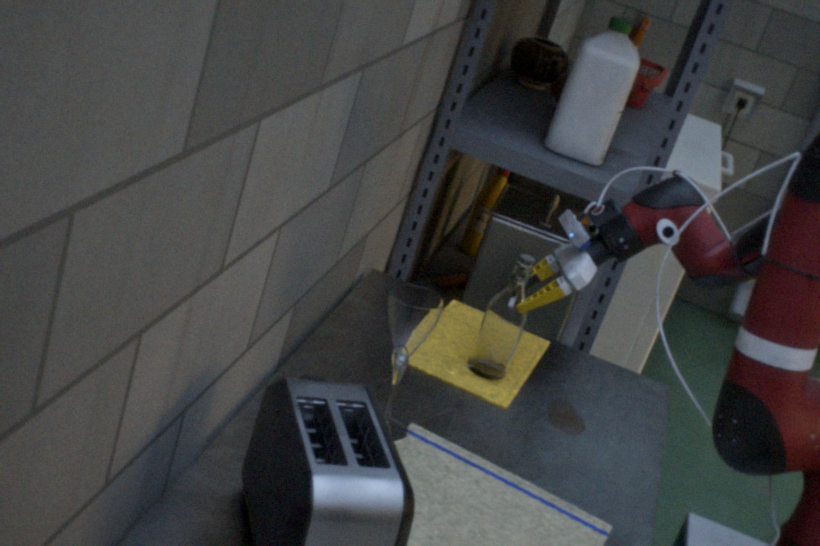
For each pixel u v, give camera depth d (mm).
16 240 833
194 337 1343
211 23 1032
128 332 1126
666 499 3606
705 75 5010
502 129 2472
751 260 1785
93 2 809
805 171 1490
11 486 993
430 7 1922
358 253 2135
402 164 2226
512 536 1559
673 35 4992
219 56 1081
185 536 1359
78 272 958
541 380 2038
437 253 3173
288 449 1284
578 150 2402
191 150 1104
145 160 1005
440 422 1791
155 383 1267
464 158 3092
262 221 1434
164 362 1270
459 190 3252
